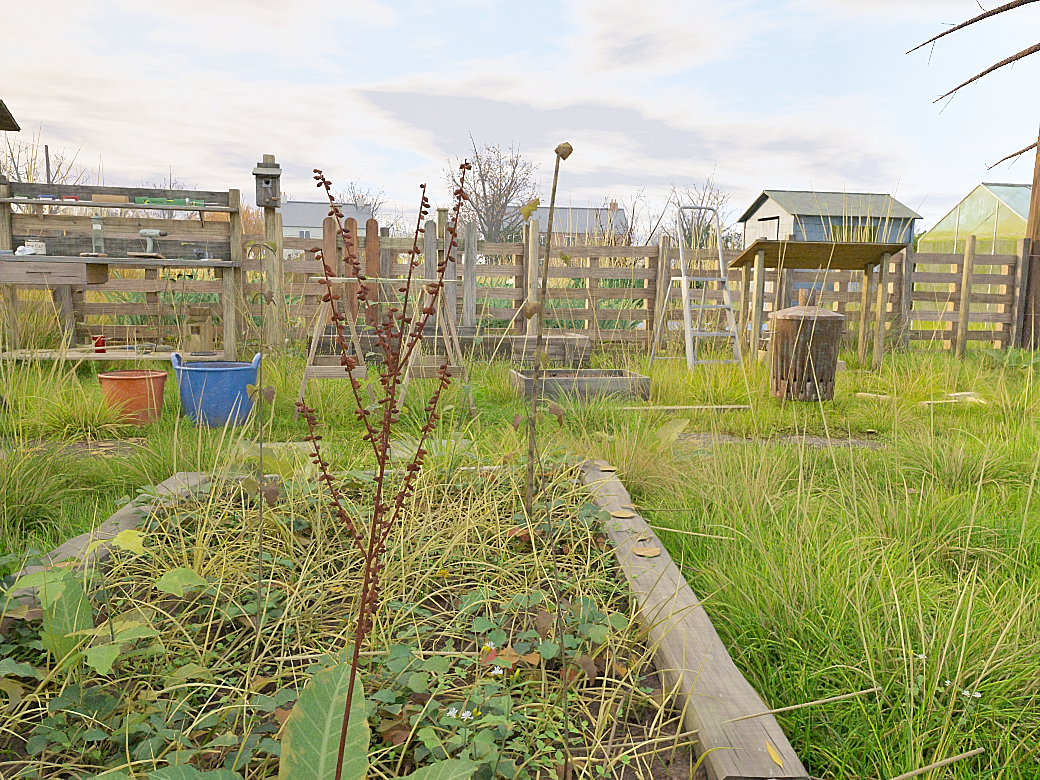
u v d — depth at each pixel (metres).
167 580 1.182
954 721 1.350
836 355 4.906
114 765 0.999
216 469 2.219
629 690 1.251
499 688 1.319
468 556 1.849
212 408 4.125
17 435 3.907
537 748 1.141
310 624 1.389
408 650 1.223
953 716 1.468
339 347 5.822
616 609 1.619
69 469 2.813
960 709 1.408
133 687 1.239
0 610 1.344
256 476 2.224
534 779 1.048
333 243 5.973
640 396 4.915
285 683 1.313
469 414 4.444
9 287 5.595
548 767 1.095
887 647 1.498
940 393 5.480
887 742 1.390
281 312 5.821
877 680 1.472
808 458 3.536
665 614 1.496
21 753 1.131
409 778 0.826
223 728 1.164
